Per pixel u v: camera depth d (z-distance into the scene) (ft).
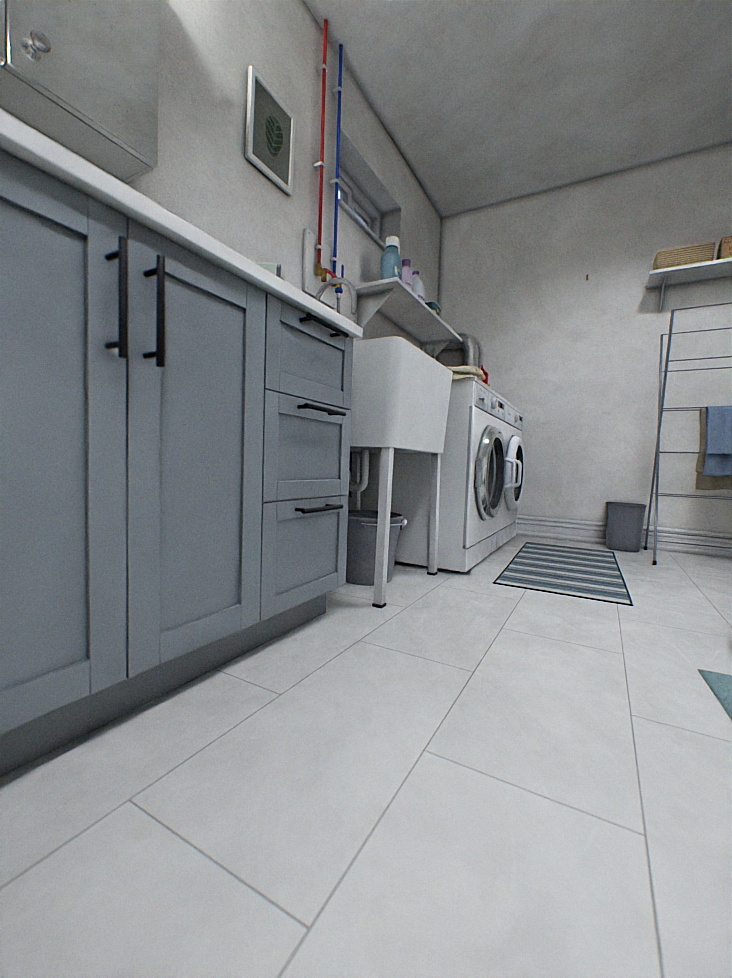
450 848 1.652
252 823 1.735
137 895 1.431
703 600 5.068
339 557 3.958
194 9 4.146
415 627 3.915
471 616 4.256
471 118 7.316
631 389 8.516
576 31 5.793
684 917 1.419
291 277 5.642
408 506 6.227
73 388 1.919
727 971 1.266
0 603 1.728
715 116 7.081
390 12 5.636
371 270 7.489
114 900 1.412
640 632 3.978
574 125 7.383
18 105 2.867
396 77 6.588
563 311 9.076
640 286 8.377
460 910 1.420
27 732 2.011
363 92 6.877
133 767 2.024
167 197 4.022
